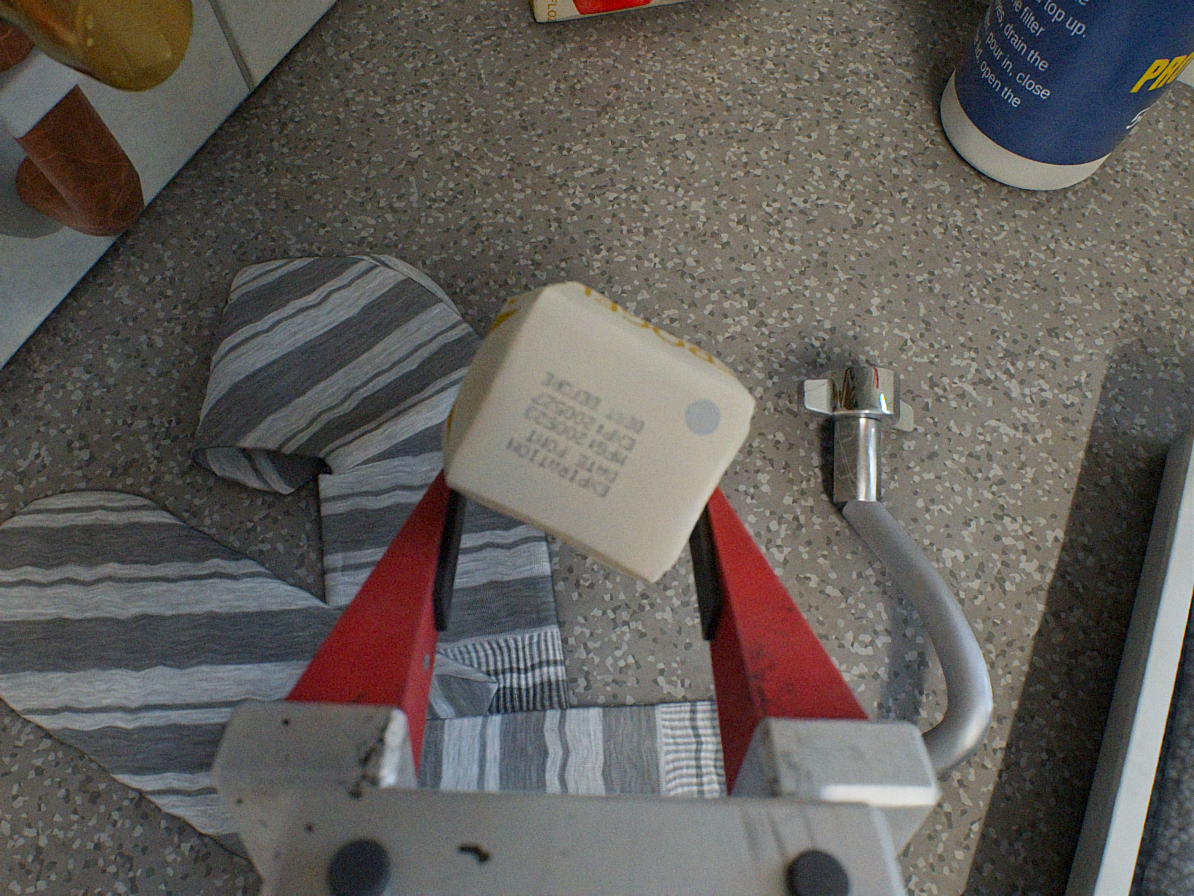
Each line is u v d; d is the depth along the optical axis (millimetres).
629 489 124
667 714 244
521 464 123
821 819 83
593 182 321
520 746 237
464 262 305
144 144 293
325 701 106
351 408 267
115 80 147
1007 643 257
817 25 356
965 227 317
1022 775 242
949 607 232
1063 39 264
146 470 271
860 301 303
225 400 265
